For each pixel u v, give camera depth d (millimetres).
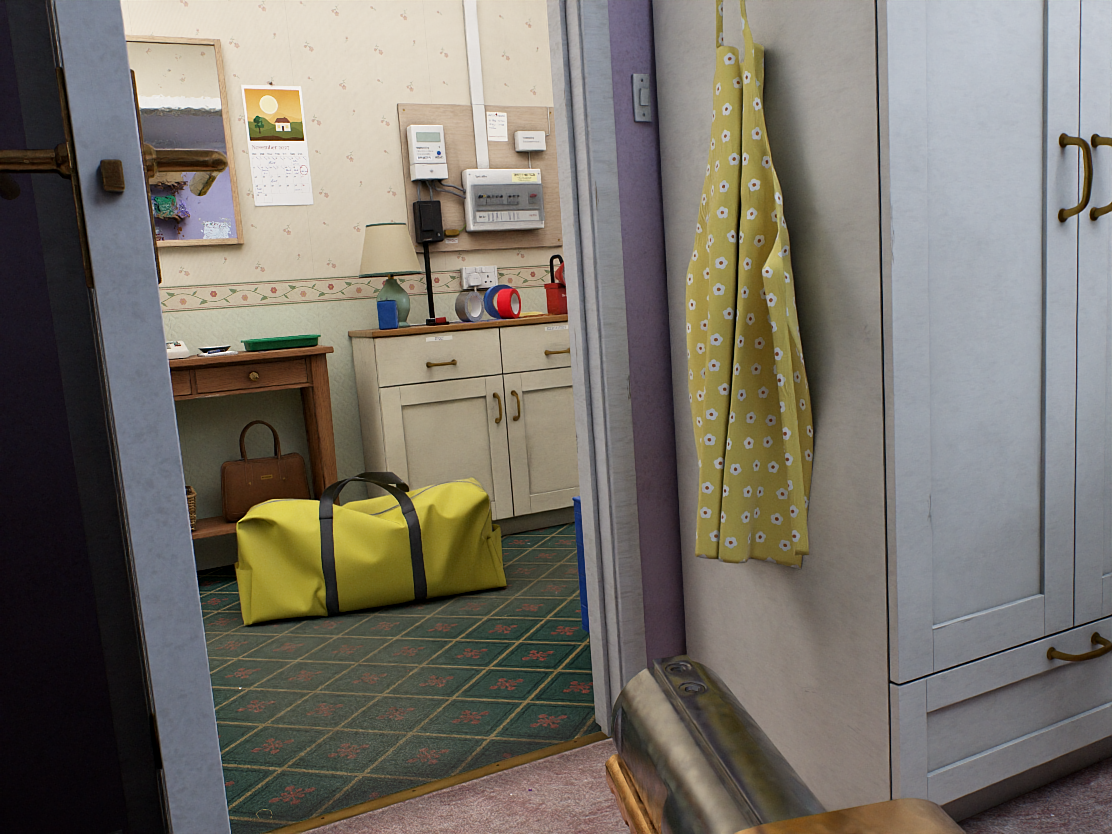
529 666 2279
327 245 3460
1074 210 1379
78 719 1410
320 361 3179
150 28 3132
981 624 1417
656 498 1826
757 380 1481
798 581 1524
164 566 654
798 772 1589
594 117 1671
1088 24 1385
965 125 1308
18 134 1300
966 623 1402
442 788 1734
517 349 3450
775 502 1520
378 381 3246
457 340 3344
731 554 1492
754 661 1664
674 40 1642
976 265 1345
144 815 1452
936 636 1376
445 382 3341
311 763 1869
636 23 1702
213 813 686
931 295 1312
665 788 1017
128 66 613
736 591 1686
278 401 3439
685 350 1736
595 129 1674
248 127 3296
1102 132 1423
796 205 1414
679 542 1860
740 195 1448
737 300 1455
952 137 1299
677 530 1855
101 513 1382
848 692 1449
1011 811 1534
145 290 631
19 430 1337
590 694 2096
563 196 1785
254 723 2072
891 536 1328
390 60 3492
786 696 1593
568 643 2410
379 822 1638
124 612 1412
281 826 1647
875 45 1238
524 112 3727
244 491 3189
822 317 1394
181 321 3267
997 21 1315
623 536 1787
